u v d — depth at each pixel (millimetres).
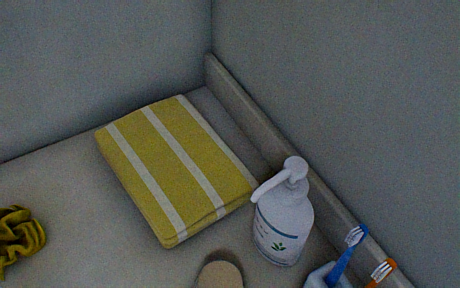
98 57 609
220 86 704
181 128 638
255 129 647
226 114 726
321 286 484
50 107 626
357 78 420
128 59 641
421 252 441
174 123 645
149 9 598
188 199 562
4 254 547
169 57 683
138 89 696
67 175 635
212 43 707
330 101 476
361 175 481
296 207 461
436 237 411
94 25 569
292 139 593
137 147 612
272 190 463
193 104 738
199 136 630
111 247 564
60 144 672
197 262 555
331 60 445
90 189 621
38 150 663
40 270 541
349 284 487
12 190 615
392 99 389
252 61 605
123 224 587
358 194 501
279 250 515
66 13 536
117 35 600
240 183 586
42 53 557
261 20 538
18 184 622
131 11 584
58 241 567
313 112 517
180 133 632
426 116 362
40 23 527
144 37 628
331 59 445
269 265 556
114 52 618
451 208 379
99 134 637
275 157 624
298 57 498
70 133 684
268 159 649
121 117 721
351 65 421
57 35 551
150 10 600
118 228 582
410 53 350
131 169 590
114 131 638
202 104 739
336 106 470
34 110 615
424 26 327
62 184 624
